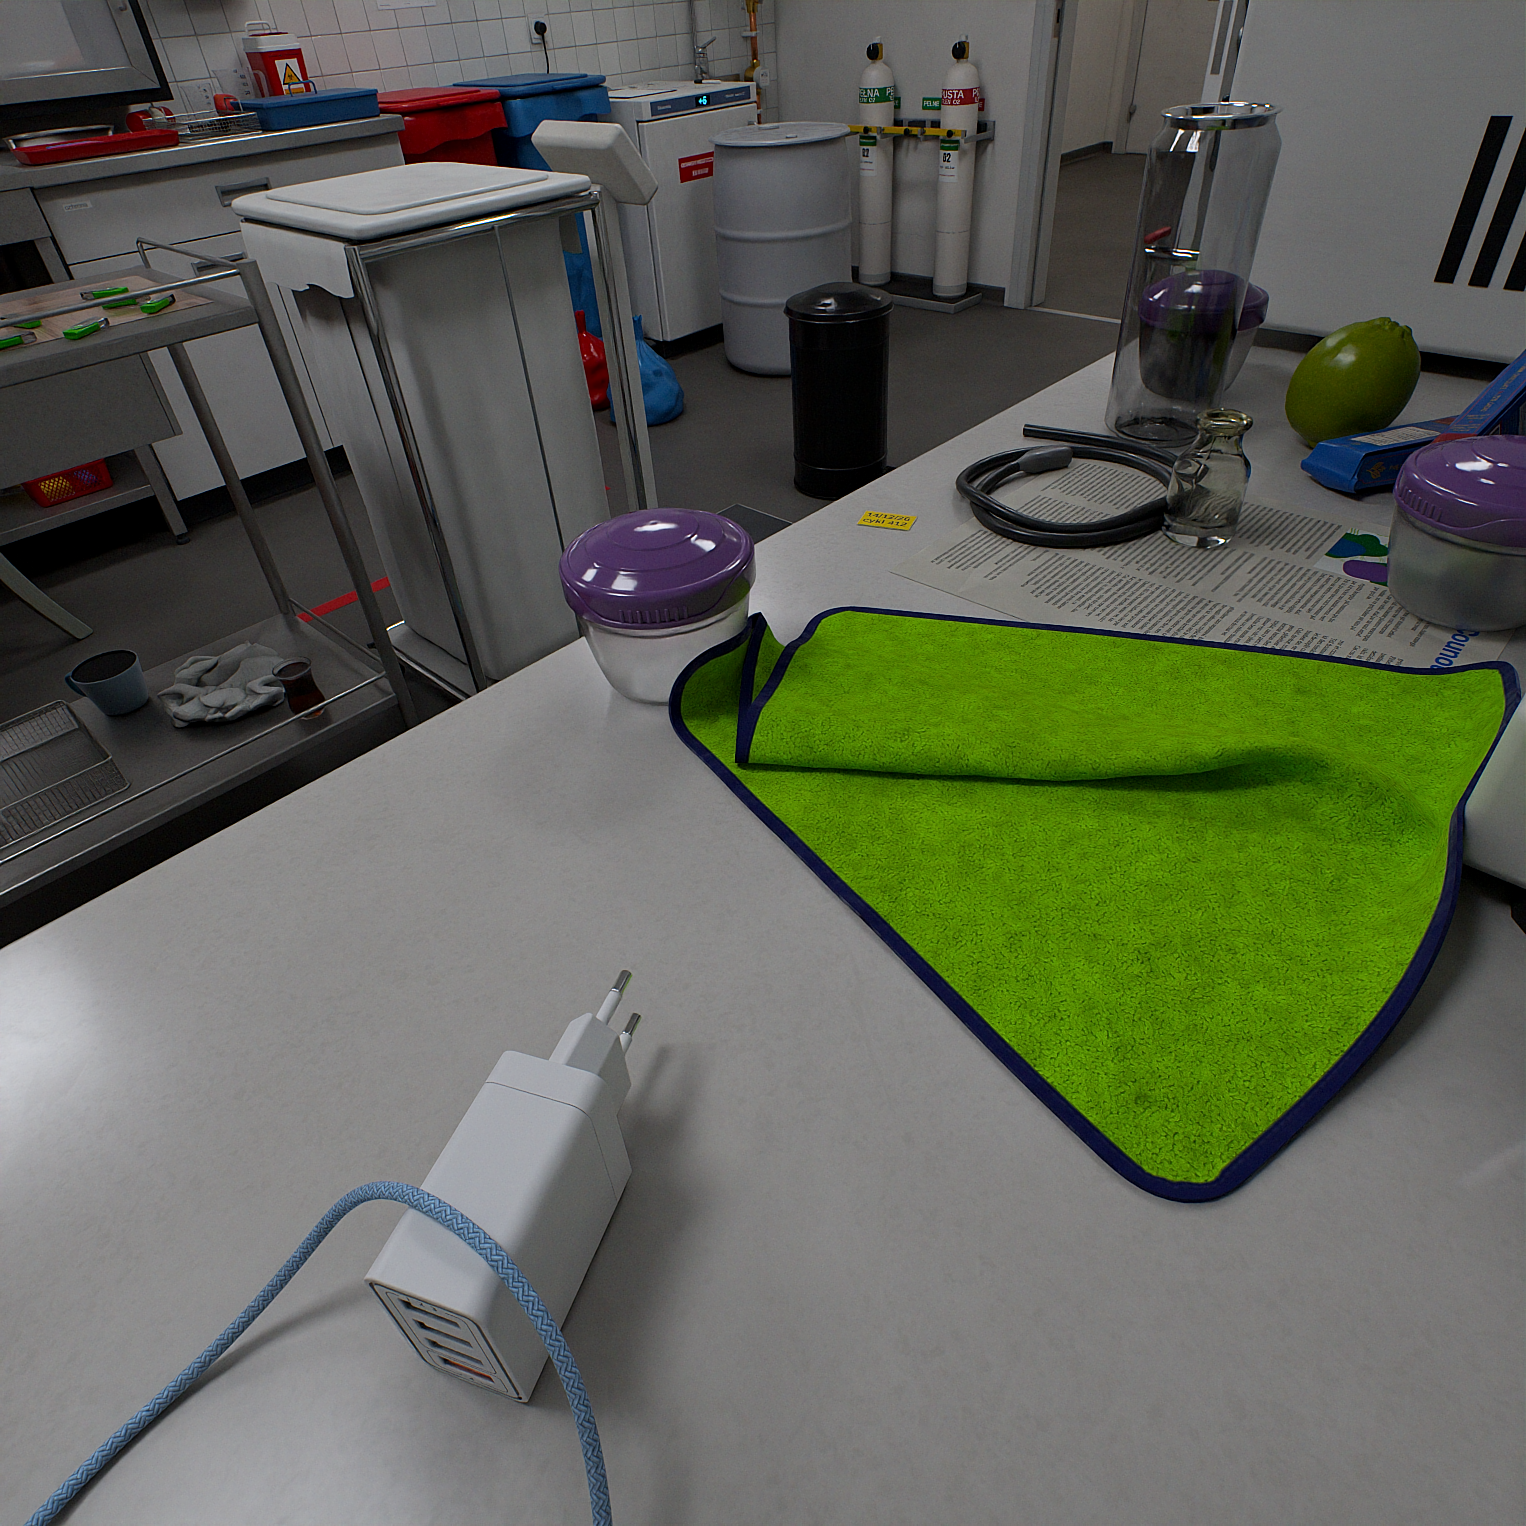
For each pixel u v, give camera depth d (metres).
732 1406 0.211
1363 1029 0.265
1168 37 6.327
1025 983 0.290
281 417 2.802
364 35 3.071
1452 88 0.579
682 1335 0.222
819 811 0.355
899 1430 0.206
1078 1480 0.197
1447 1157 0.244
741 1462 0.203
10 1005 0.310
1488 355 0.630
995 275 4.025
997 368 3.451
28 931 1.582
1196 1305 0.221
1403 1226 0.232
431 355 1.478
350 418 1.707
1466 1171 0.241
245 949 0.322
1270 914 0.305
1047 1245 0.233
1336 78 0.614
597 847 0.350
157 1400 0.215
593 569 0.377
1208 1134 0.250
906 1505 0.196
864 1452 0.203
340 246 1.359
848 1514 0.195
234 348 2.645
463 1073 0.280
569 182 1.490
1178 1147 0.248
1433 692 0.385
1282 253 0.680
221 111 2.598
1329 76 0.616
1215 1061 0.266
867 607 0.466
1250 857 0.325
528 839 0.356
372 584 2.454
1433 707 0.378
